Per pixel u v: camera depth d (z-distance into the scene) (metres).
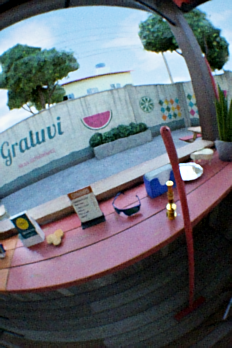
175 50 3.286
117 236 0.449
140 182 0.763
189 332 0.357
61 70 4.605
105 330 0.541
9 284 0.254
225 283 0.611
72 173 4.628
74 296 0.900
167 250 1.127
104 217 0.561
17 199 3.878
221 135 0.649
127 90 5.356
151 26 2.387
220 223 1.086
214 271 0.780
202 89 0.774
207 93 0.757
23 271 0.328
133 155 4.554
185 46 0.636
